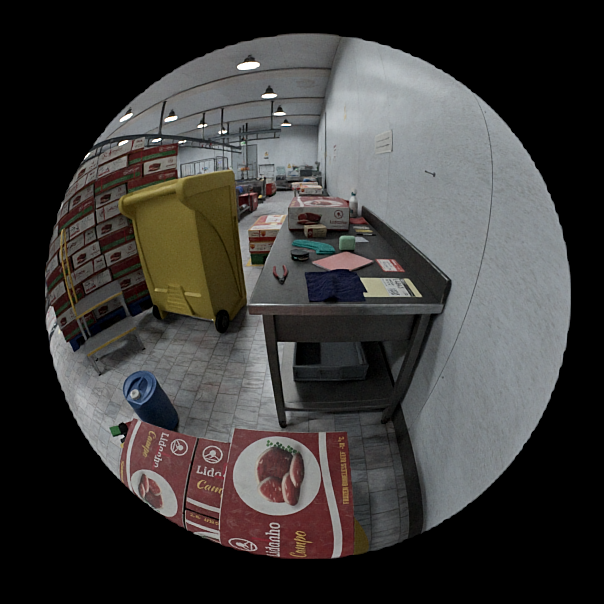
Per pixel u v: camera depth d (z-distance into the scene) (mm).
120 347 1715
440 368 799
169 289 1841
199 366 1641
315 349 1506
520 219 361
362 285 907
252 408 1357
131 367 1531
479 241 566
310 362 1406
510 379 398
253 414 1318
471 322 622
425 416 859
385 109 1153
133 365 1554
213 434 1161
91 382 1253
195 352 1770
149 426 816
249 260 3447
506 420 361
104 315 1865
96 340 1393
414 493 728
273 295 847
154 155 1741
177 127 7239
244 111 7230
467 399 585
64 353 1386
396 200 1259
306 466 626
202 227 1558
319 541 356
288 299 823
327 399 1182
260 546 310
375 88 1212
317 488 552
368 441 1147
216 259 1811
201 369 1616
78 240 1360
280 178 12273
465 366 632
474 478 372
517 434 277
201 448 782
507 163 340
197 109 5563
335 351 1488
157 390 1038
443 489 519
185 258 1668
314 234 1452
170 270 1761
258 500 502
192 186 1302
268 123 10229
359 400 1168
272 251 1243
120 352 1659
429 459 724
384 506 760
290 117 8848
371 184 1773
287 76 3832
